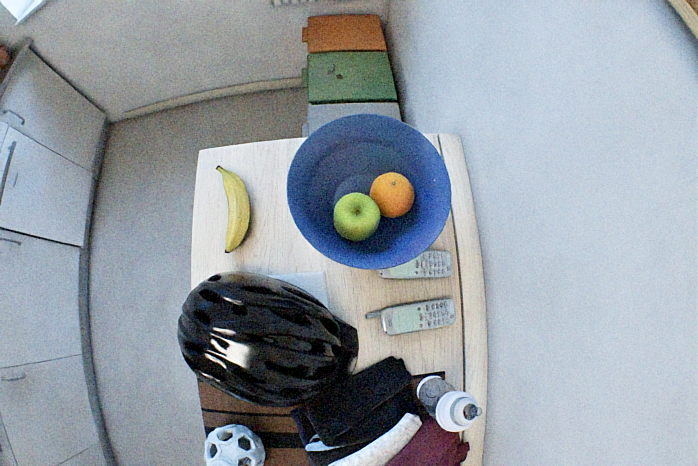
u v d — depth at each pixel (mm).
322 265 482
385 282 476
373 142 463
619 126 162
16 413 467
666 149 114
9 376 504
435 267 457
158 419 1071
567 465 192
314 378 350
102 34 739
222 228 494
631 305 162
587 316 222
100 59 871
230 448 341
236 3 824
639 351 143
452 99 538
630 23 105
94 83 1005
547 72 245
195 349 330
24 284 708
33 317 733
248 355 314
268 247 488
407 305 449
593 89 183
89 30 683
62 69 806
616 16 117
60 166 944
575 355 233
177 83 1222
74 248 1070
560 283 273
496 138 397
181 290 1203
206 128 1362
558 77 229
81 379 950
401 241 438
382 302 470
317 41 905
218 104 1391
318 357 348
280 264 482
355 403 386
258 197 505
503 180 394
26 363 624
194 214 500
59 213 955
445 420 304
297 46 1121
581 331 229
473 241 489
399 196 419
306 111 1374
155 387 1106
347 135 448
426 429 383
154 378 1115
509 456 322
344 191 500
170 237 1250
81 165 1112
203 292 360
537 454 256
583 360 218
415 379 443
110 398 1077
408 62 799
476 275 477
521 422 315
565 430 218
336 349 421
